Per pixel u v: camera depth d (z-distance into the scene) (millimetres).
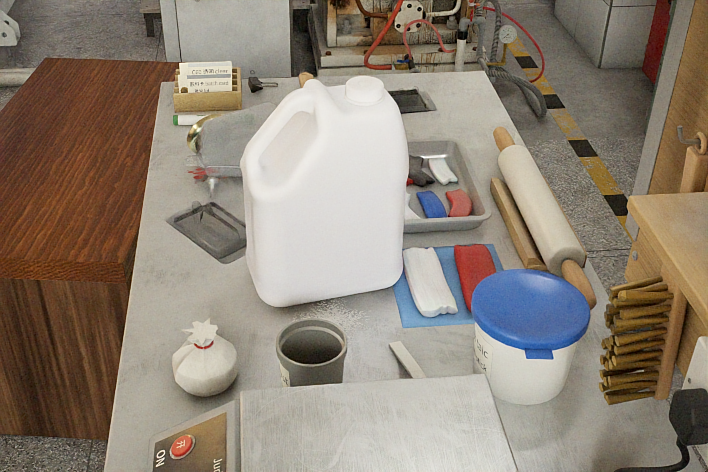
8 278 1680
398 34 3271
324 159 962
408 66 3120
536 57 3673
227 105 1497
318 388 821
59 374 1822
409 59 3149
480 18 3119
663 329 837
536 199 1183
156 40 3750
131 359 999
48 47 3672
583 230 2637
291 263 1023
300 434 775
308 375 906
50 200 1809
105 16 3963
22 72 3384
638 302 829
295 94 965
